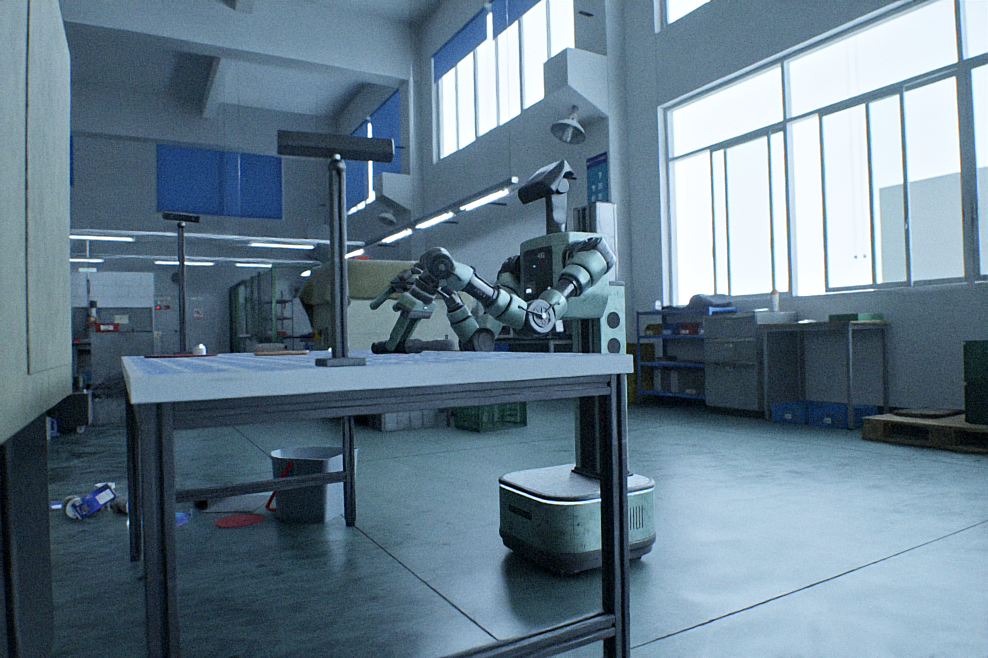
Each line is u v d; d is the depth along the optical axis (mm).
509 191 8028
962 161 4534
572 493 1955
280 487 2413
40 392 1011
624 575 1195
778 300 5607
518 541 2065
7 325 756
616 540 1186
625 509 1198
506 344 8582
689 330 6273
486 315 2200
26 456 1177
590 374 1148
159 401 798
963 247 4588
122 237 10658
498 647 1080
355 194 16674
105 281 11054
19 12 832
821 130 5512
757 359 5356
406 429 5269
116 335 6388
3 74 734
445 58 11854
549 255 2044
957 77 4586
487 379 1040
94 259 13257
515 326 1724
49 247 1116
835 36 5358
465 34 11139
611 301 2157
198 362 1292
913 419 4094
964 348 3853
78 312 10817
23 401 854
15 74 811
